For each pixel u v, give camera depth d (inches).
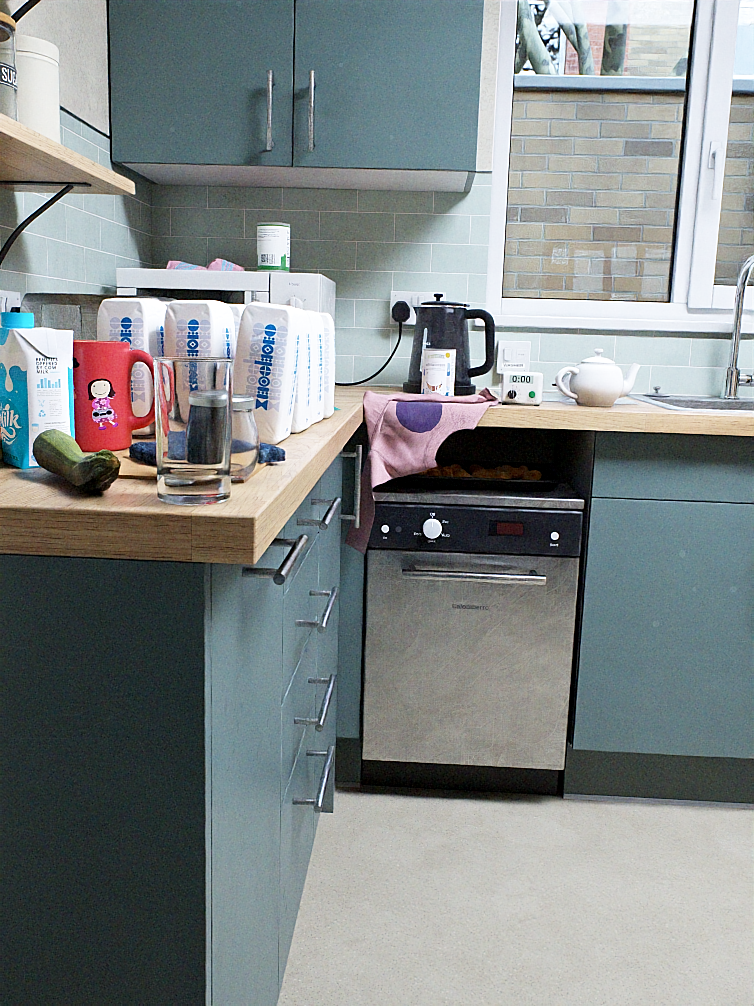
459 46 79.74
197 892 30.26
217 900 32.11
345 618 79.31
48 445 33.01
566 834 77.87
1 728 29.56
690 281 98.91
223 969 33.69
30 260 67.50
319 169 83.38
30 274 67.63
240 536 28.00
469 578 75.24
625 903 68.57
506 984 59.58
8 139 45.63
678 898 69.40
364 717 80.45
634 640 78.34
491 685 79.31
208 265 90.53
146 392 45.31
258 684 38.81
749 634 77.73
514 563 77.27
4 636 28.99
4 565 28.56
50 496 29.86
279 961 48.96
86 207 78.00
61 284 73.36
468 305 87.37
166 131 82.27
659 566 77.08
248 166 83.21
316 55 80.47
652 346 96.14
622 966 61.65
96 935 30.74
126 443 41.53
